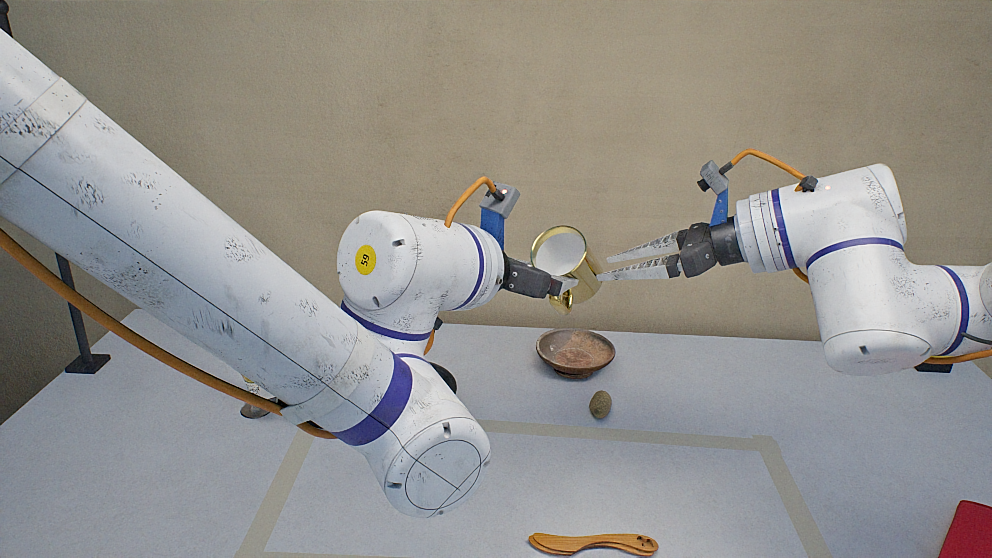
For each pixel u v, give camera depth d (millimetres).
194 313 467
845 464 1189
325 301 541
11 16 1439
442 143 1491
